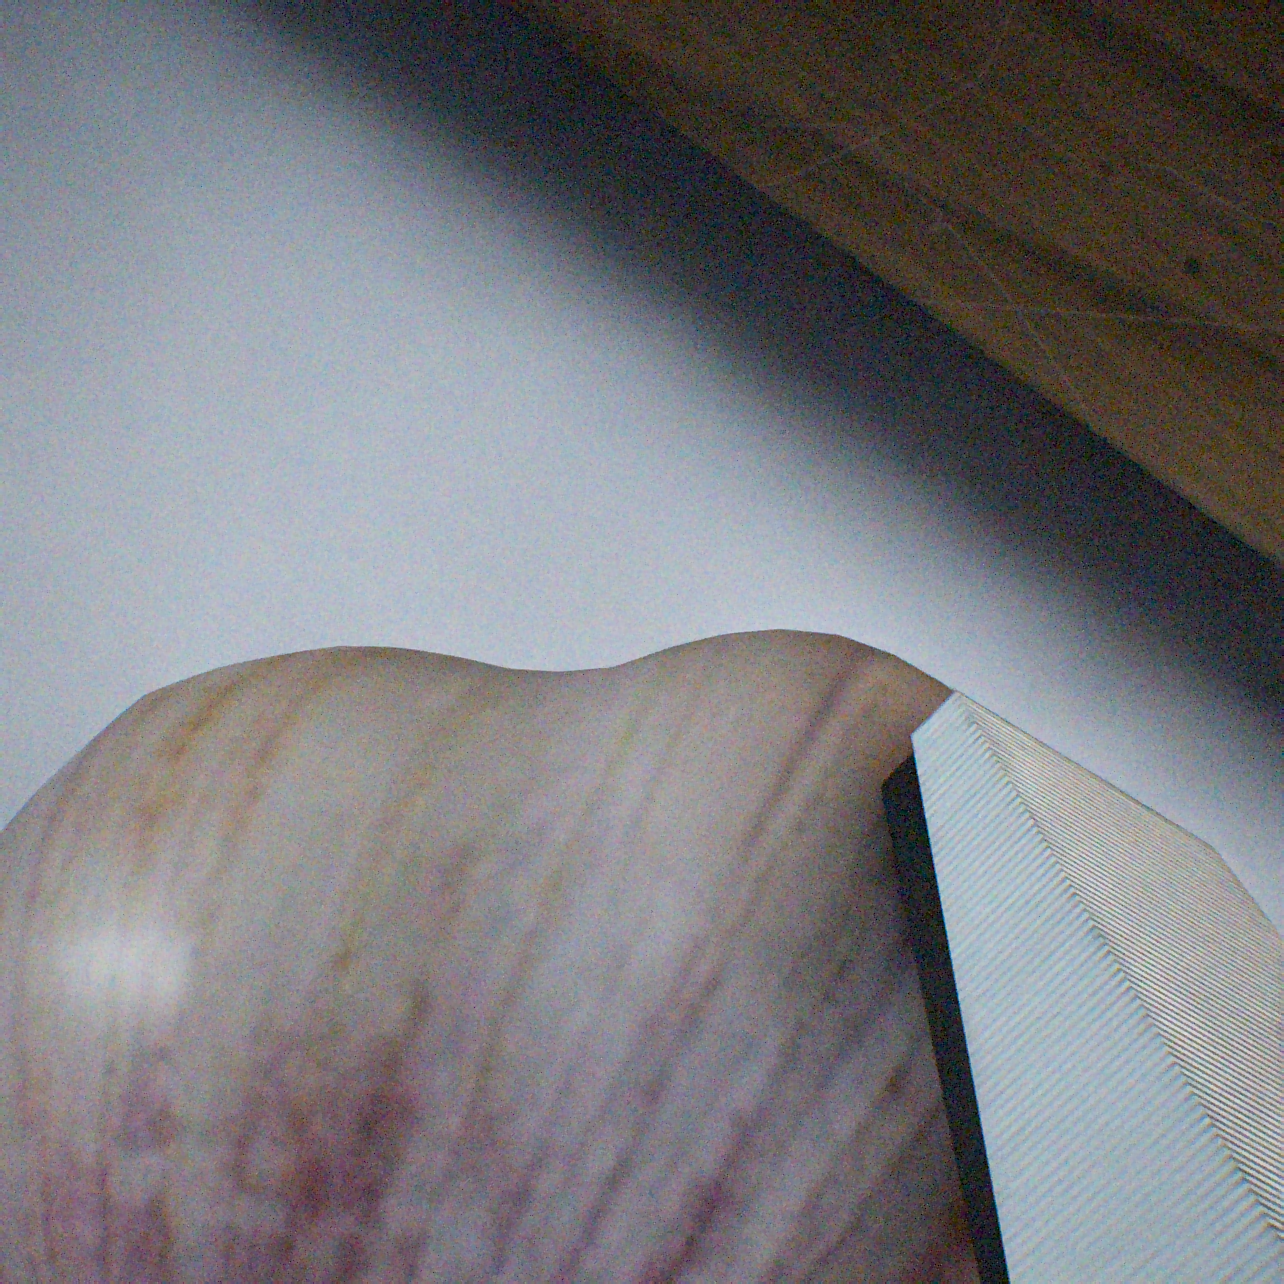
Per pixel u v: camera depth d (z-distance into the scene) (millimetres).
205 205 373
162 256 366
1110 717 399
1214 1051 66
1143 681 405
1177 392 323
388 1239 76
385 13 403
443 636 357
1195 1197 60
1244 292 309
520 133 403
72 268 359
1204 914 77
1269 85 290
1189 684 409
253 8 393
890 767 84
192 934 79
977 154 311
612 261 399
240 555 350
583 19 320
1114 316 319
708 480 388
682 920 79
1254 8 285
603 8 318
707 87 320
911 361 415
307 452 361
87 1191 78
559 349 387
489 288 387
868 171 319
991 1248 67
